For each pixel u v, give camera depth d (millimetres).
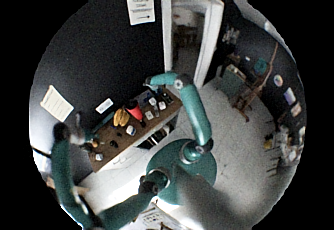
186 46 3985
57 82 167
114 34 290
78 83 332
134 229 265
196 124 355
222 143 1445
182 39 3489
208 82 2271
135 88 793
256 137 1398
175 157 538
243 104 1717
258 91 982
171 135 1573
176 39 2081
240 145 1376
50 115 184
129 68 587
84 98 440
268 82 1333
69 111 361
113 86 597
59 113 273
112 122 732
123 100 786
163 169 472
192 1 418
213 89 2132
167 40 567
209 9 437
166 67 840
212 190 53
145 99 829
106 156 576
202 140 361
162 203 964
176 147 572
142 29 377
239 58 1813
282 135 606
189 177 128
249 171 1039
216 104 1887
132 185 1123
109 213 81
